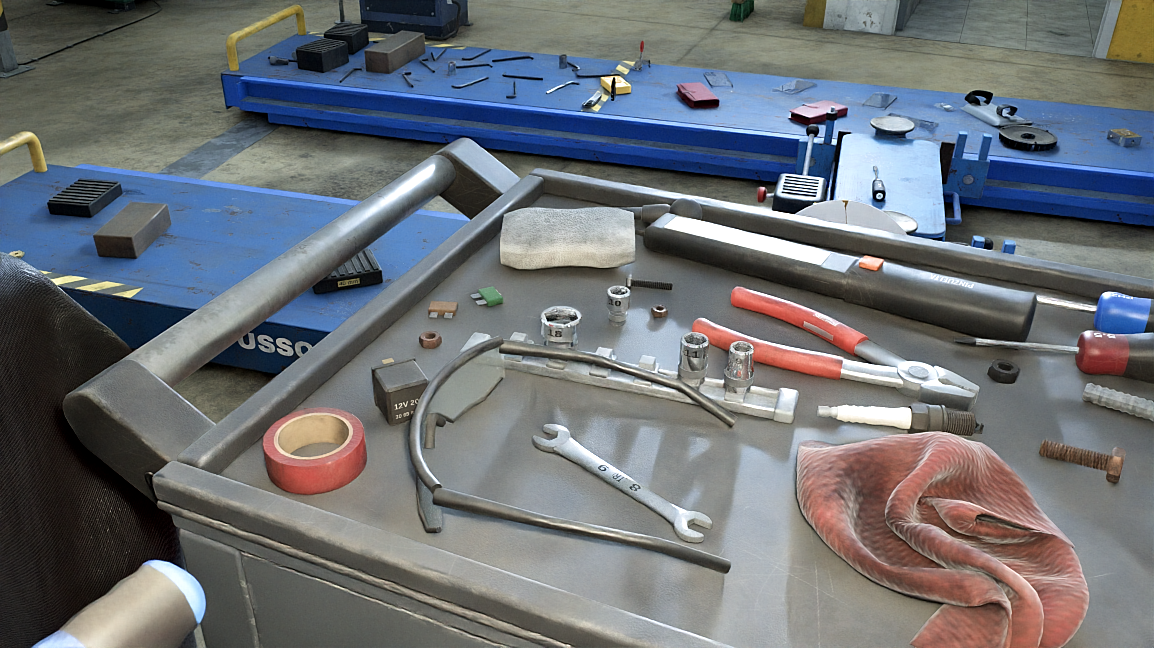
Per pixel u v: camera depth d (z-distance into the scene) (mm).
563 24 5063
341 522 495
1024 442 586
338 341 638
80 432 564
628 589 483
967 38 4937
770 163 3289
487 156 875
